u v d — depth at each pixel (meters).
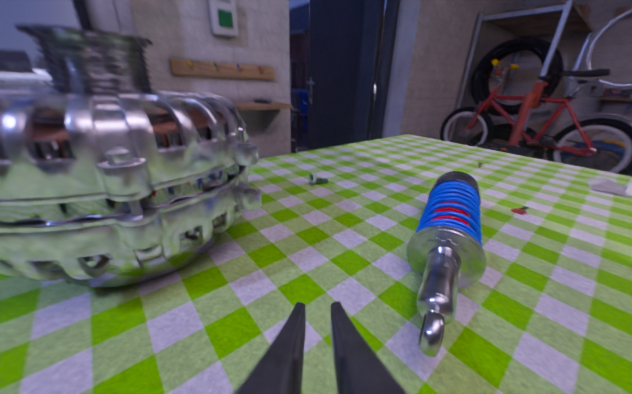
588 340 0.237
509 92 3.000
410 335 0.234
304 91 5.400
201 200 0.244
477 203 0.361
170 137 0.214
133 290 0.270
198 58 0.909
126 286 0.274
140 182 0.190
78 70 0.224
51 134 0.198
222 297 0.266
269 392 0.056
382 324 0.244
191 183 0.234
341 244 0.362
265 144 1.201
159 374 0.195
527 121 1.957
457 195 0.350
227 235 0.371
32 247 0.189
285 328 0.089
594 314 0.265
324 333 0.232
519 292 0.290
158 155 0.202
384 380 0.060
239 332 0.230
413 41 1.650
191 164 0.225
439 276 0.229
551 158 1.608
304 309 0.110
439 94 2.078
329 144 2.449
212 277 0.292
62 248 0.193
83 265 0.207
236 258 0.324
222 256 0.327
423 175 0.661
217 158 0.250
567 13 1.667
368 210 0.464
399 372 0.203
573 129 1.508
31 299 0.254
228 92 1.015
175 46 0.855
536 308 0.270
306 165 0.699
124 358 0.205
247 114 1.096
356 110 2.050
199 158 0.231
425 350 0.181
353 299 0.271
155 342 0.218
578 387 0.199
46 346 0.211
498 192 0.572
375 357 0.070
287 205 0.469
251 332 0.230
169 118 0.264
